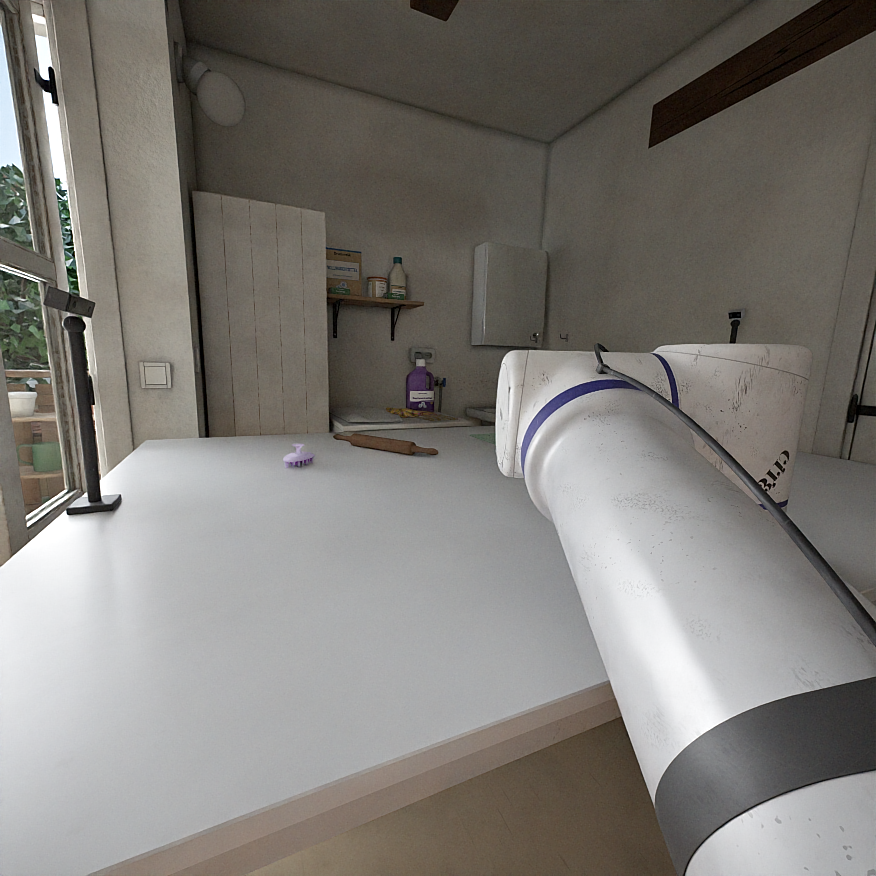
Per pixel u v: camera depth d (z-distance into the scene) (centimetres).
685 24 170.0
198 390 152.4
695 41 178.5
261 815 25.3
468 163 244.3
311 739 29.9
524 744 34.6
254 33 180.2
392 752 29.0
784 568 19.9
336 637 40.7
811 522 75.3
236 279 166.4
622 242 215.8
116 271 129.4
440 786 31.8
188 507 74.3
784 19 150.8
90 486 71.8
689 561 21.6
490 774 95.3
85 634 40.5
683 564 21.6
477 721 31.7
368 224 227.8
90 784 26.6
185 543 60.2
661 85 193.3
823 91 141.7
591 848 81.7
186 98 171.6
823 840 12.5
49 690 33.8
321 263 177.8
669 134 190.5
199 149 193.6
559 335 261.3
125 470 96.6
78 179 121.8
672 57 187.7
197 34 182.0
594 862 79.5
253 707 32.5
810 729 14.3
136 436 138.3
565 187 251.1
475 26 172.8
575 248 245.8
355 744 29.6
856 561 60.5
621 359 48.9
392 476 97.3
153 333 135.6
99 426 134.0
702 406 45.8
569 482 33.8
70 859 22.8
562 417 38.9
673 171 189.6
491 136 247.1
